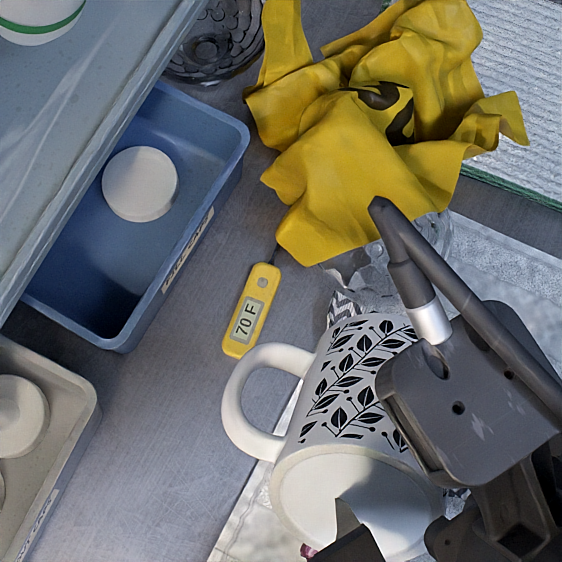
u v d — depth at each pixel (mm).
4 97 553
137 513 612
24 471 620
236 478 622
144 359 660
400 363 257
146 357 660
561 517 263
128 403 645
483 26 772
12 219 518
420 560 593
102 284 681
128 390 650
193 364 658
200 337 667
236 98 754
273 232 702
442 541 283
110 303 674
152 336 667
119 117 535
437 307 259
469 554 279
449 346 260
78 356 661
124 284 681
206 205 633
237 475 623
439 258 255
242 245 698
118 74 560
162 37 557
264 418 640
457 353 260
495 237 694
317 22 785
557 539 255
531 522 264
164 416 641
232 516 607
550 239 697
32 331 669
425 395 253
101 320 669
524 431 252
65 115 548
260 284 670
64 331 669
